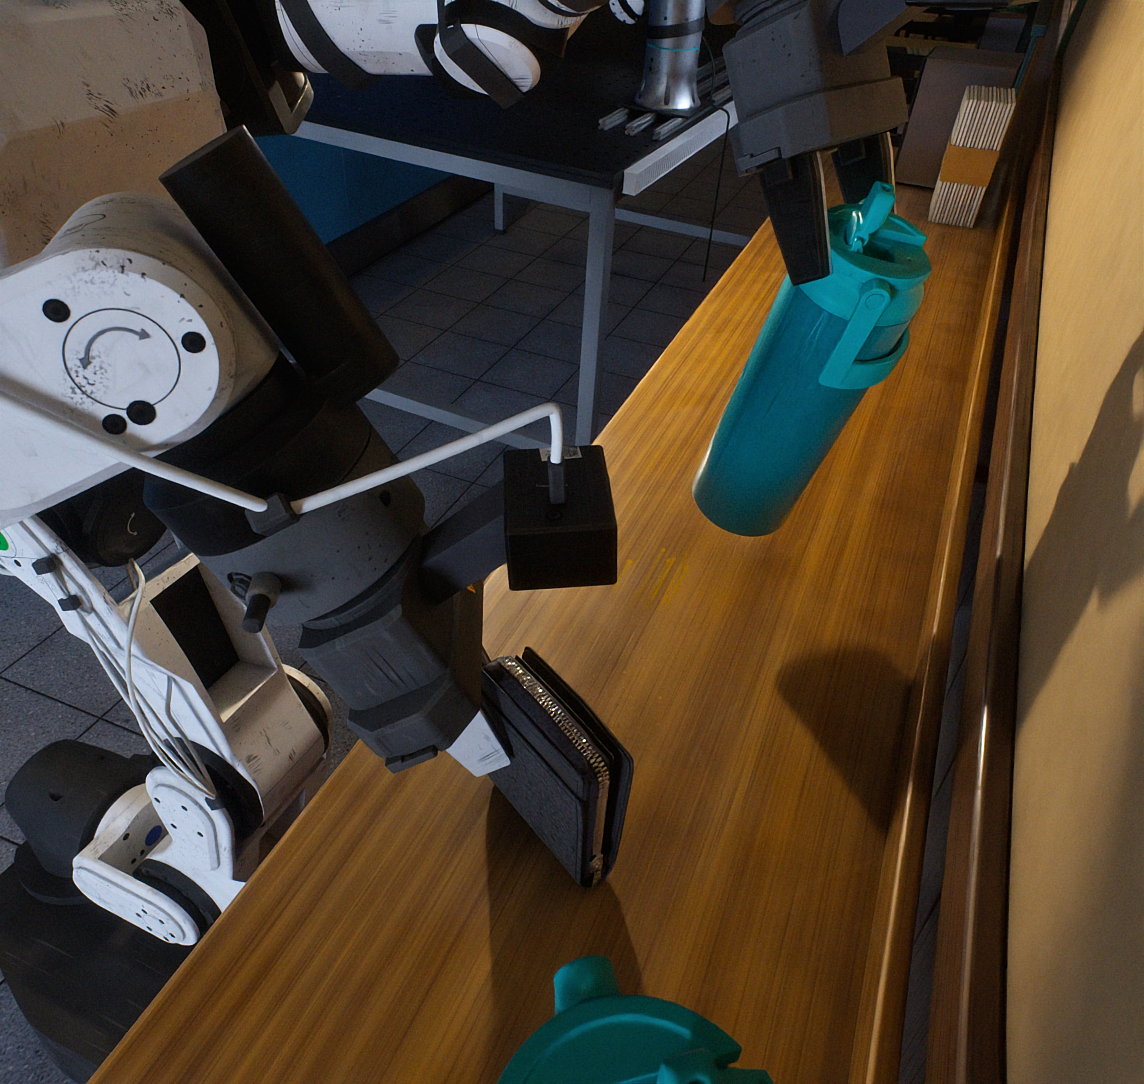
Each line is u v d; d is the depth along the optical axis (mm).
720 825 499
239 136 304
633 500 734
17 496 289
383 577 382
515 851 480
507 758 450
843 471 783
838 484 767
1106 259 552
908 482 775
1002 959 326
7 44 559
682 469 774
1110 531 358
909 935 409
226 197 305
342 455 343
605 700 565
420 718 376
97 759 1336
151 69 628
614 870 475
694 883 472
